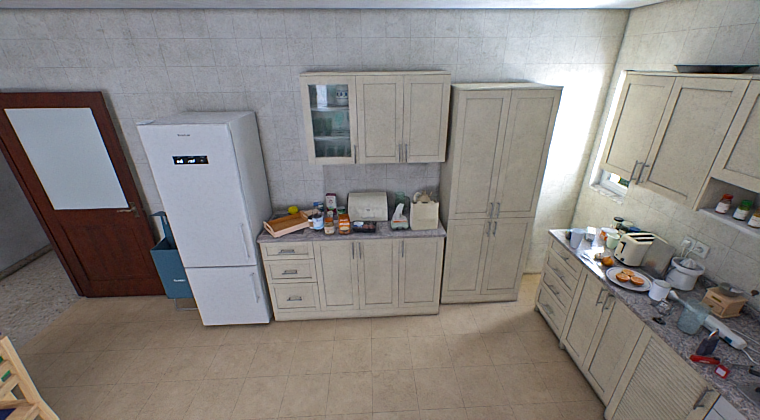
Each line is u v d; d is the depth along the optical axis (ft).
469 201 8.978
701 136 5.688
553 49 8.710
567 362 8.441
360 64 8.621
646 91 6.785
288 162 9.681
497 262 9.940
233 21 8.045
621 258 7.378
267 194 9.792
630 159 7.251
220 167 7.486
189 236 8.221
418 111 8.205
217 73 8.534
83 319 9.989
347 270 9.221
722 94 5.332
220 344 9.062
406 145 8.400
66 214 9.536
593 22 8.478
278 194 10.110
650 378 5.910
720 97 5.364
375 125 8.301
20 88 8.443
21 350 8.919
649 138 6.715
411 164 9.912
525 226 9.429
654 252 6.908
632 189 8.502
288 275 9.189
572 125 9.647
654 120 6.586
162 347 8.980
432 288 9.669
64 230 9.790
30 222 12.973
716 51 6.366
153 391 7.773
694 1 6.764
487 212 9.130
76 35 7.999
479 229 9.390
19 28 7.874
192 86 8.638
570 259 8.224
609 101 9.225
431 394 7.654
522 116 8.029
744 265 5.990
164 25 8.005
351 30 8.265
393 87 7.924
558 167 10.212
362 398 7.574
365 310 9.876
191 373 8.218
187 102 8.805
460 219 9.184
